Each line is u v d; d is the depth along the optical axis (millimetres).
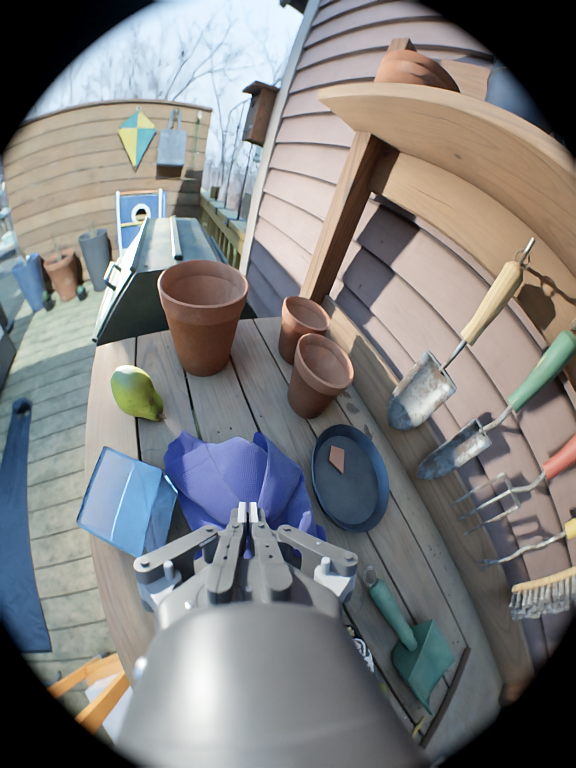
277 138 522
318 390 281
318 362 366
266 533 109
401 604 198
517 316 165
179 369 318
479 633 151
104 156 793
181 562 76
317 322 421
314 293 455
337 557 86
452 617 182
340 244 380
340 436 351
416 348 348
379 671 136
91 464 175
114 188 1082
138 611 115
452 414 297
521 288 128
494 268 156
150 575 59
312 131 394
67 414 786
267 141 561
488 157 75
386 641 161
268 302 833
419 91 71
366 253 405
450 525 270
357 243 419
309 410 328
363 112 157
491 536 220
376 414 411
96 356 260
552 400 127
